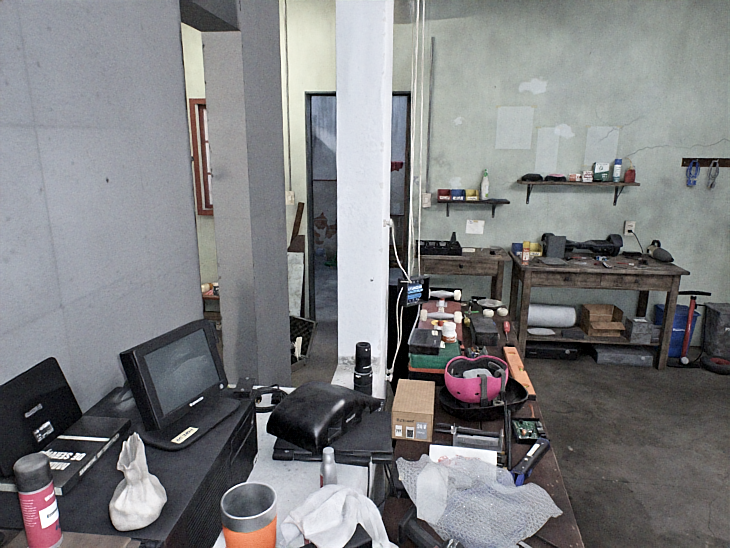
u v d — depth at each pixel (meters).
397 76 4.165
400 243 7.351
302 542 0.940
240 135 1.988
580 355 4.250
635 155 4.128
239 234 2.089
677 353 4.202
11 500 0.779
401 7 3.559
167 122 1.364
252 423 1.103
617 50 3.953
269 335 2.393
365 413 1.266
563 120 4.118
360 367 1.443
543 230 4.351
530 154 4.209
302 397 1.177
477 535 1.194
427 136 4.258
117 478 0.832
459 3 3.985
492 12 3.977
